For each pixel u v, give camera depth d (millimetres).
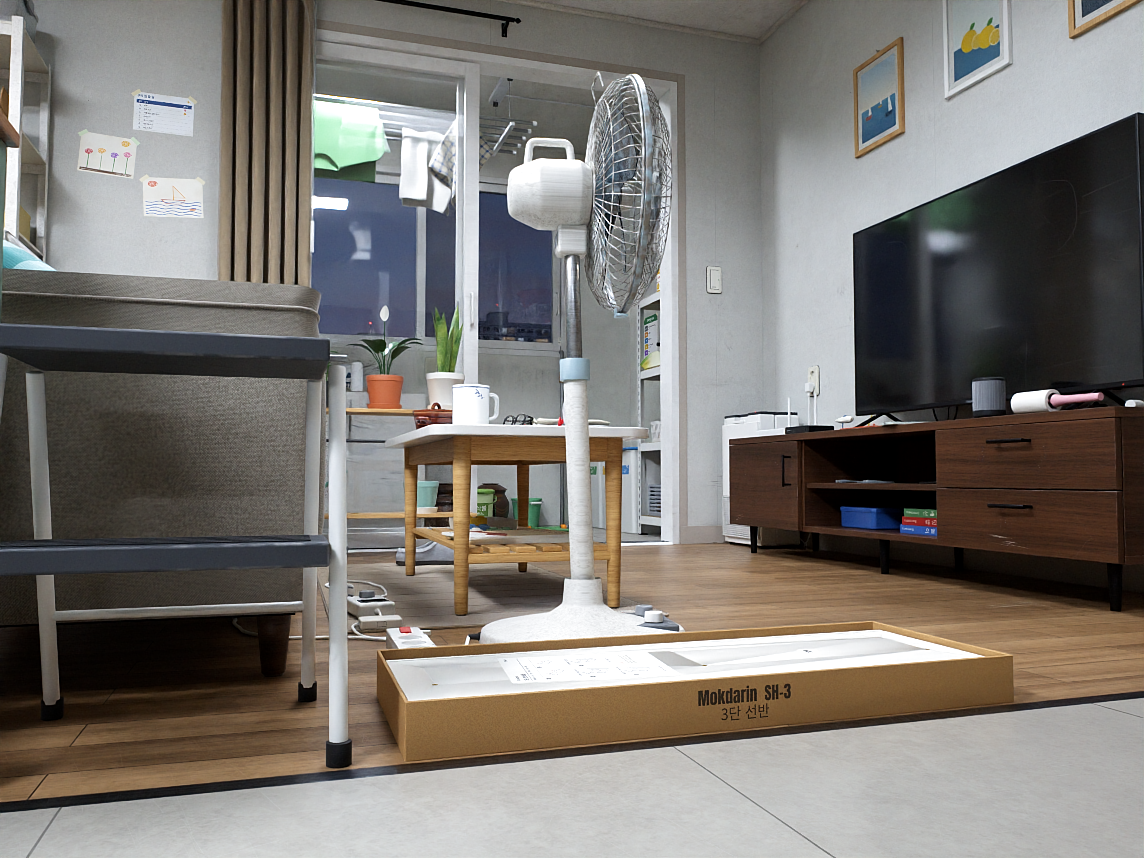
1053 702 1172
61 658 1453
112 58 3343
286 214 3422
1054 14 2583
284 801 814
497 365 5468
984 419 2262
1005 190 2471
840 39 3591
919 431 2507
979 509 2274
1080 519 1984
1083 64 2486
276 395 1287
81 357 948
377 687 1198
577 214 1552
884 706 1111
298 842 722
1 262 1146
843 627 1435
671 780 872
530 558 1922
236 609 1124
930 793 835
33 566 834
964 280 2617
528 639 1431
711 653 1235
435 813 786
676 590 2340
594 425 2025
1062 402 2069
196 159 3419
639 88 1457
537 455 1939
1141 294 2070
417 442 2233
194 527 1246
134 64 3365
